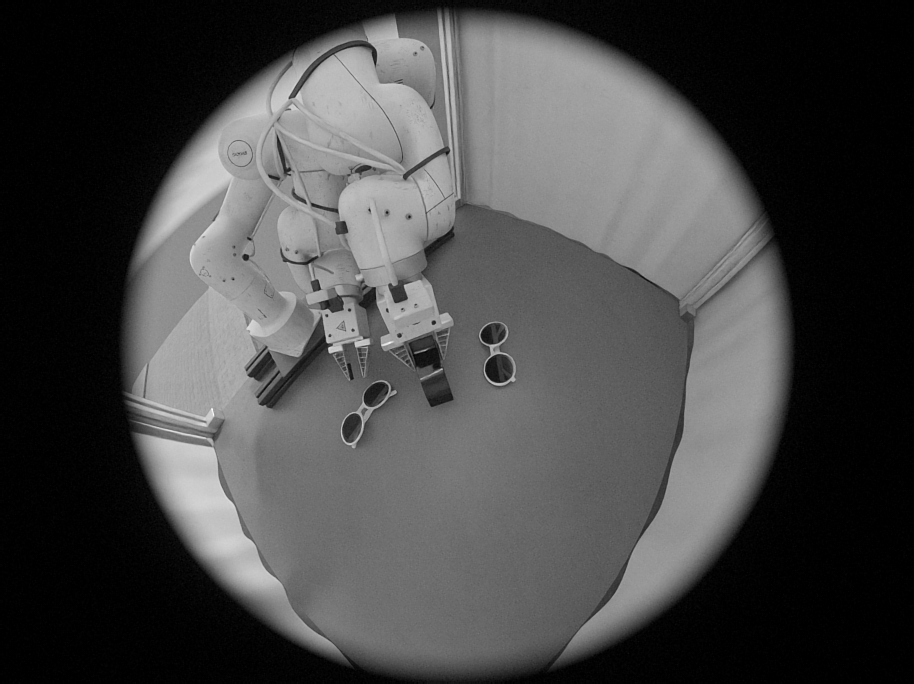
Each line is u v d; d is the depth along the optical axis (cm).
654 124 21.7
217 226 19.8
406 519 28.0
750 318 20.7
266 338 33.4
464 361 41.1
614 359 38.9
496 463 31.8
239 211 22.9
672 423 30.7
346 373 35.3
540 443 32.7
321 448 33.9
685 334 40.2
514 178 56.4
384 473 31.8
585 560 22.0
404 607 20.1
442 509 28.7
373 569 23.5
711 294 34.0
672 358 37.5
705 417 25.1
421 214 17.1
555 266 53.1
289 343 37.3
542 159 45.9
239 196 21.2
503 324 42.0
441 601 20.7
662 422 31.2
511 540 25.5
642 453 29.2
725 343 26.3
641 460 28.7
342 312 32.3
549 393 36.8
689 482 20.9
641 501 25.1
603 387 36.3
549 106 32.7
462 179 64.4
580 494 27.8
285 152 14.6
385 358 42.6
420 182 16.0
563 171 45.0
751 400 16.1
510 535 25.9
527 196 58.0
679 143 20.8
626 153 30.7
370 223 15.7
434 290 50.8
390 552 25.1
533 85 29.7
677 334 40.4
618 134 28.9
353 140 11.4
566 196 50.2
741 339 21.9
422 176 15.8
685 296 42.5
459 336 44.0
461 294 49.6
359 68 8.6
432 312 16.6
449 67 31.0
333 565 23.3
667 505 22.5
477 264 54.6
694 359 35.1
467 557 24.6
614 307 45.4
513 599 20.2
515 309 46.5
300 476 31.2
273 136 12.0
